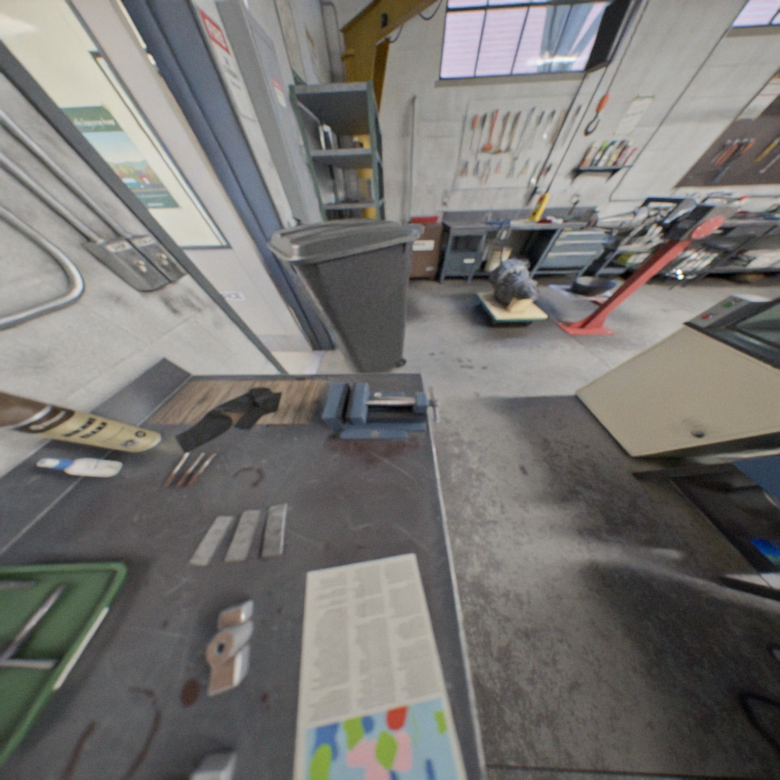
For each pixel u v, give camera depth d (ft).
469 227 9.009
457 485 3.694
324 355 6.740
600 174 9.119
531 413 4.807
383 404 1.448
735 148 8.375
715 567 2.826
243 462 1.392
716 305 2.786
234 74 2.725
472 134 8.115
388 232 2.797
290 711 0.719
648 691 2.156
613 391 4.154
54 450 1.237
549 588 2.724
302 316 5.610
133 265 1.548
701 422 2.962
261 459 1.404
